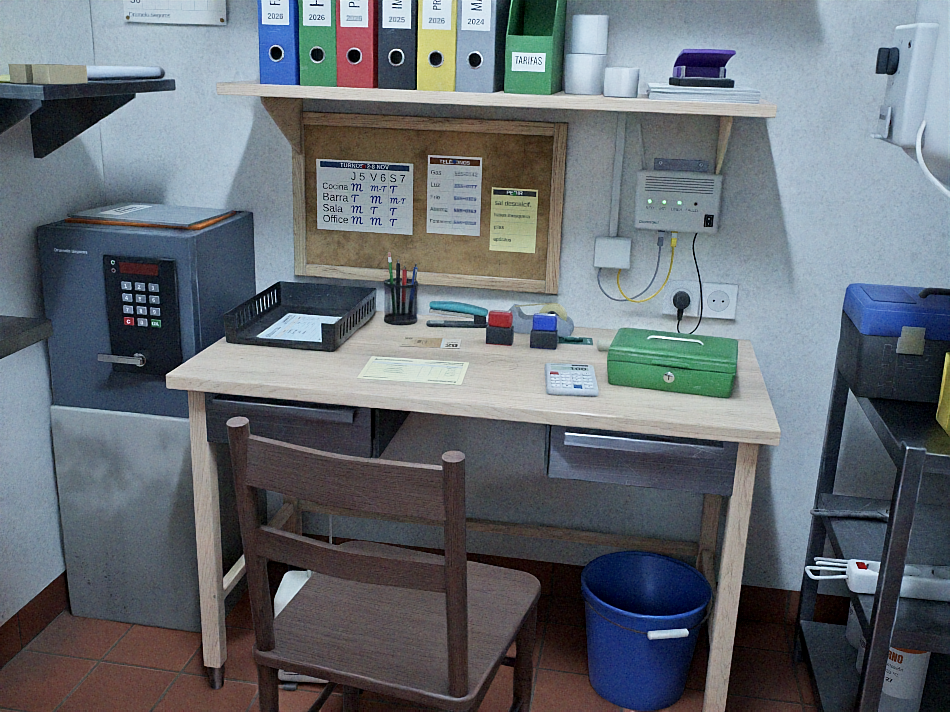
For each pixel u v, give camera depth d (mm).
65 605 2476
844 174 2169
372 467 1344
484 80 1954
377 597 1736
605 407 1835
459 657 1443
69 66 1777
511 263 2347
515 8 2020
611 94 1945
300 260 2431
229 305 2341
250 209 2444
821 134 2153
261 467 1416
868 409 1830
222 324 2311
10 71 1730
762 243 2244
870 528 2053
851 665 2146
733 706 2187
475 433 2512
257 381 1915
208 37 2337
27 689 2168
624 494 2487
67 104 2141
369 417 1917
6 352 1628
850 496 2201
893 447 1640
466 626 1429
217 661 2157
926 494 2346
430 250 2374
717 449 1780
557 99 1938
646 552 2315
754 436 1757
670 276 2304
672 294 2299
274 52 2083
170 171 2453
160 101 2405
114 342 2195
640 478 1852
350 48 1984
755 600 2505
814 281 2248
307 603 1711
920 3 1490
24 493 2269
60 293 2195
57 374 2258
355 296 2423
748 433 1757
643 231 2285
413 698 1494
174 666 2264
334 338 2102
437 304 2312
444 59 1957
